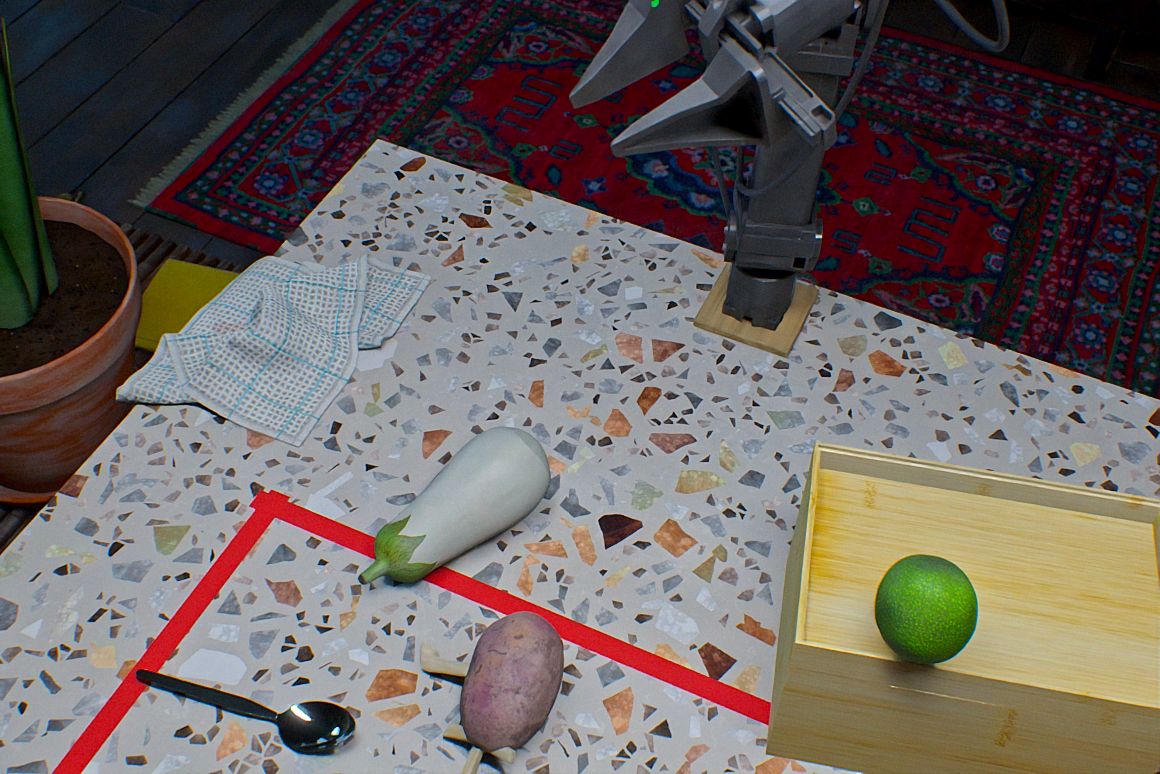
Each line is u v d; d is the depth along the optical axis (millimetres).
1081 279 2504
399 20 2956
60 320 1649
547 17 2986
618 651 1065
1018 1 2870
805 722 970
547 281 1332
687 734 1021
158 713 1015
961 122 2798
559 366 1259
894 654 925
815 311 1319
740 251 1198
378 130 2706
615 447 1199
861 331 1304
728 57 692
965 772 979
